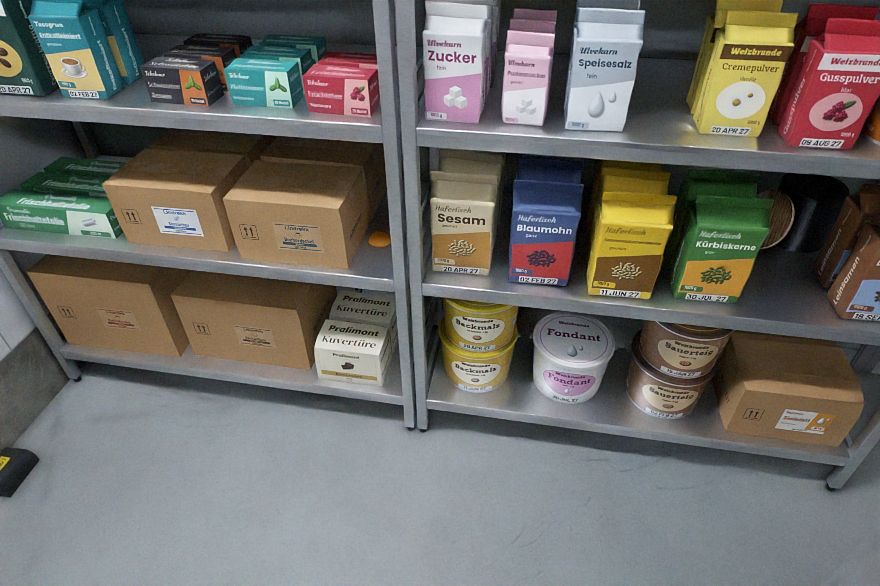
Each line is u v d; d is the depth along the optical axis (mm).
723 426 1624
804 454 1565
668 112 1210
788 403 1498
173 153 1576
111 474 1712
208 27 1629
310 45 1327
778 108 1140
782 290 1388
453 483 1677
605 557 1509
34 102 1291
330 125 1196
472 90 1132
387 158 1220
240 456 1754
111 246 1557
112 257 1563
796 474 1687
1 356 1725
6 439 1769
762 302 1356
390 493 1655
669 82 1337
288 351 1762
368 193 1579
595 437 1793
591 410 1672
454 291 1422
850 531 1555
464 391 1731
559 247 1334
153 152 1581
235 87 1236
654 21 1419
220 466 1728
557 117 1197
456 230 1363
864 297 1262
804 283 1407
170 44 1589
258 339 1751
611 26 1042
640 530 1563
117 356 1856
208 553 1528
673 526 1571
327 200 1380
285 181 1450
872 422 1469
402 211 1311
